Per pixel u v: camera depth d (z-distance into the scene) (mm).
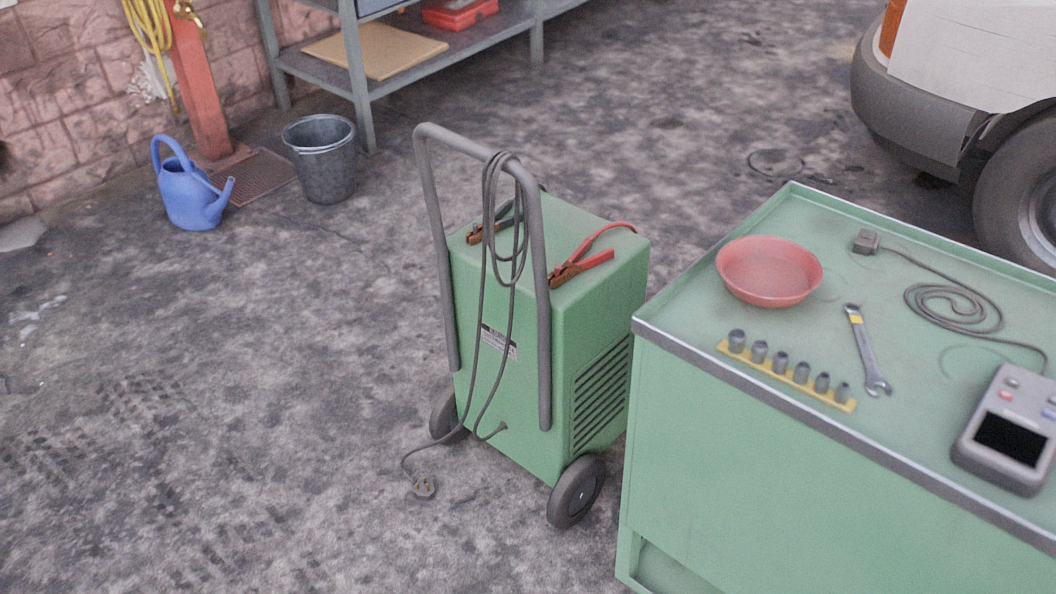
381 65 3132
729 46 3791
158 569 1788
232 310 2441
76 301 2491
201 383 2214
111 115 2914
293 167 3050
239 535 1849
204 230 2761
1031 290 1235
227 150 3098
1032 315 1193
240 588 1747
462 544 1819
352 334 2347
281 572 1774
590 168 3007
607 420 1821
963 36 2163
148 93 2982
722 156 3050
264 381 2215
